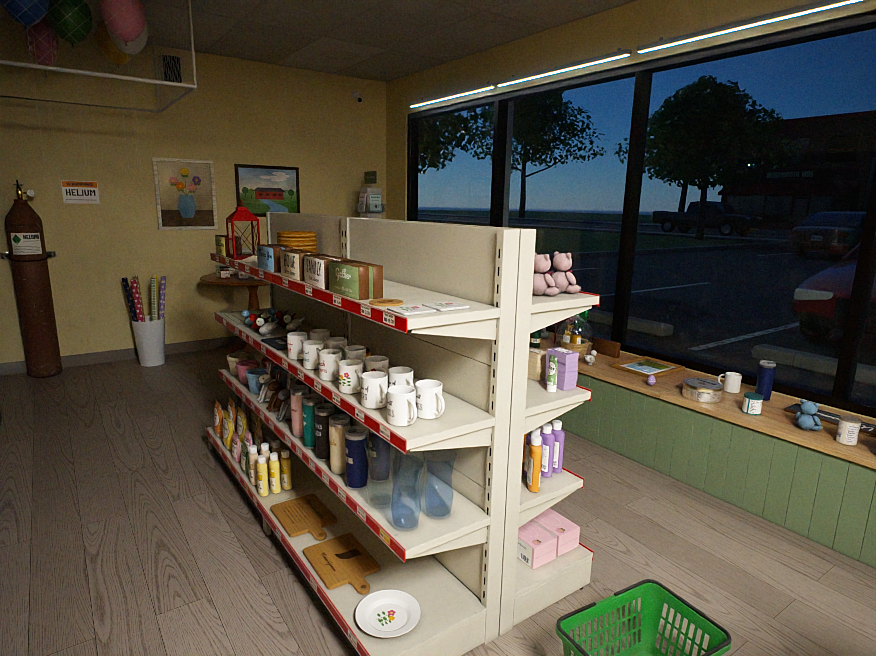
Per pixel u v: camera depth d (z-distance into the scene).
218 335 5.335
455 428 1.549
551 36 3.952
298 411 2.217
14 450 3.122
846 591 2.099
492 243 1.568
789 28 2.733
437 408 1.605
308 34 4.211
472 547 1.820
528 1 3.439
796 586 2.121
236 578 2.103
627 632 1.751
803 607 2.010
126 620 1.884
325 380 1.935
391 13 3.707
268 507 2.337
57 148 4.339
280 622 1.889
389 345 2.126
